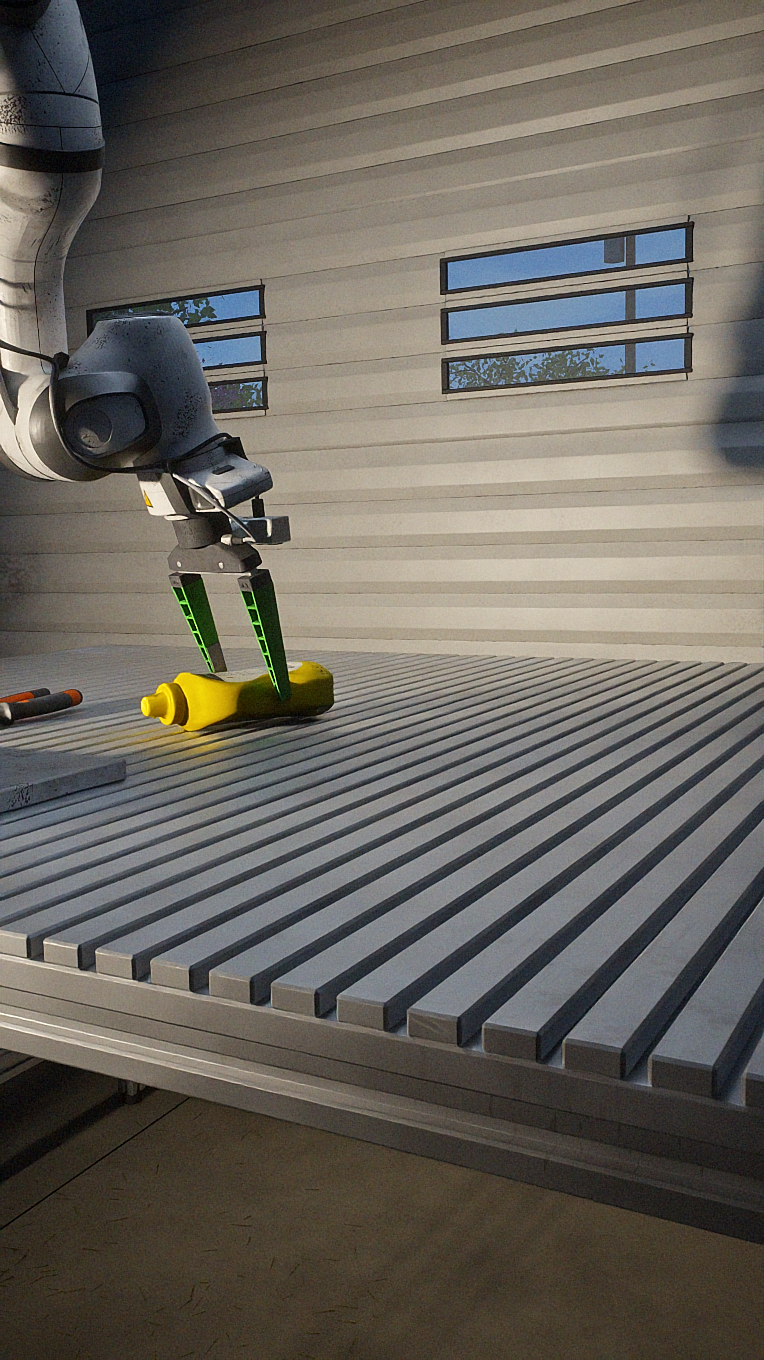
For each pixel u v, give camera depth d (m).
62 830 0.753
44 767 0.883
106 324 1.027
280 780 0.904
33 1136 2.138
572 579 1.884
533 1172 0.447
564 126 1.838
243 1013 0.493
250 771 0.935
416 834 0.722
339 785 0.874
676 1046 0.415
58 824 0.770
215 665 1.208
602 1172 0.433
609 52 1.790
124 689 1.501
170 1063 0.530
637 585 1.838
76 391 0.992
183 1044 0.523
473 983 0.478
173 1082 0.529
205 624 1.196
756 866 0.637
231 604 2.202
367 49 1.974
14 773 0.862
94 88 0.972
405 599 2.034
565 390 1.869
